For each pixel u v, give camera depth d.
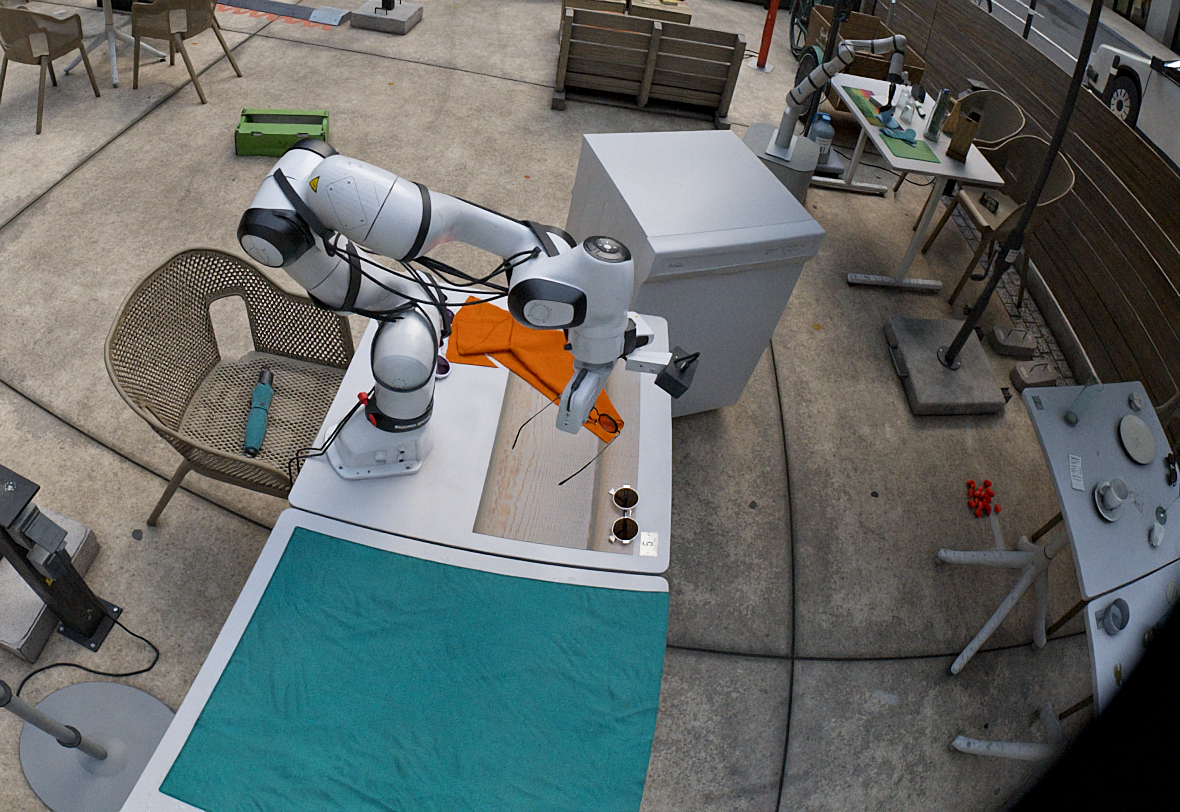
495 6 6.207
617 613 0.883
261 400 1.674
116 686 1.227
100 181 3.529
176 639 1.406
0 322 2.516
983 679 0.728
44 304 2.641
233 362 1.853
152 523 1.738
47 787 0.896
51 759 0.975
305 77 4.749
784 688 1.057
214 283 1.845
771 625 1.264
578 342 0.899
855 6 5.042
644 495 1.111
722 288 1.735
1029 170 2.447
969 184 2.473
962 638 0.914
